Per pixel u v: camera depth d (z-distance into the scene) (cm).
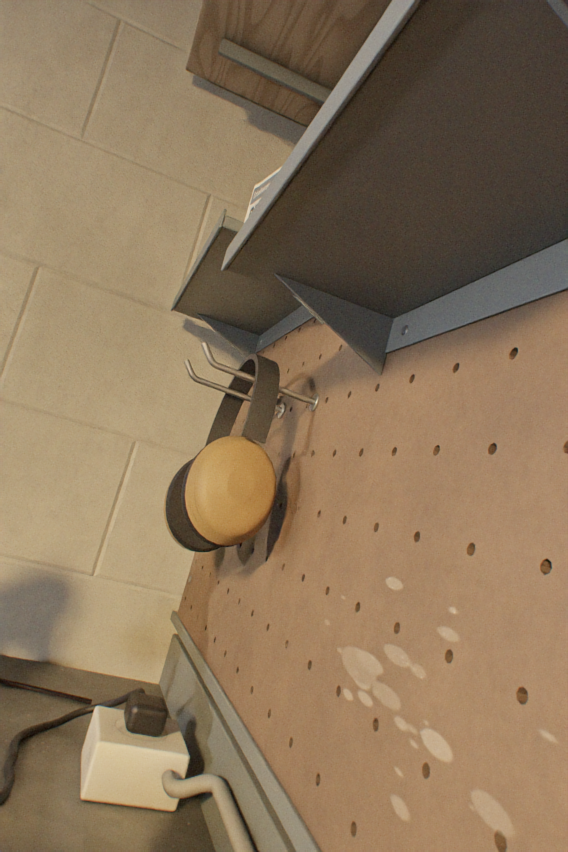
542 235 30.8
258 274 45.7
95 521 90.1
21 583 86.8
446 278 38.1
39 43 93.0
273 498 53.7
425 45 21.4
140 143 96.2
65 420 90.1
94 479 90.5
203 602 75.9
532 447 28.5
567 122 23.2
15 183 90.5
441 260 36.0
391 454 41.0
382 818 30.9
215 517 51.2
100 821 51.0
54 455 89.2
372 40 23.1
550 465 27.1
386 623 35.6
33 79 92.4
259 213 36.7
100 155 94.3
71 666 87.9
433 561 33.0
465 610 29.5
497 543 28.7
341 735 36.7
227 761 54.3
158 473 93.2
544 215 29.1
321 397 57.6
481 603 28.6
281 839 41.4
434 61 22.0
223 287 75.0
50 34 93.6
